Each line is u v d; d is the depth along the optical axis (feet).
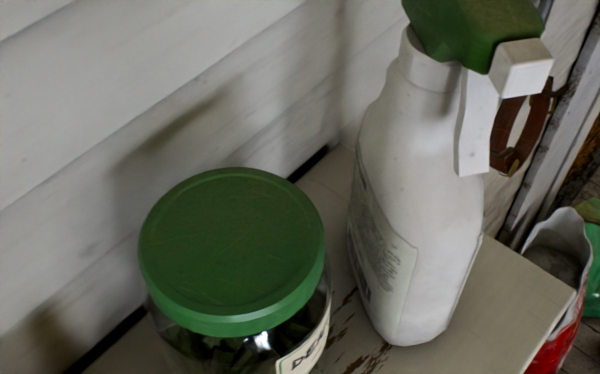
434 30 0.854
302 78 1.413
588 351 5.835
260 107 1.343
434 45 0.863
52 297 1.173
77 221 1.092
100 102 0.983
